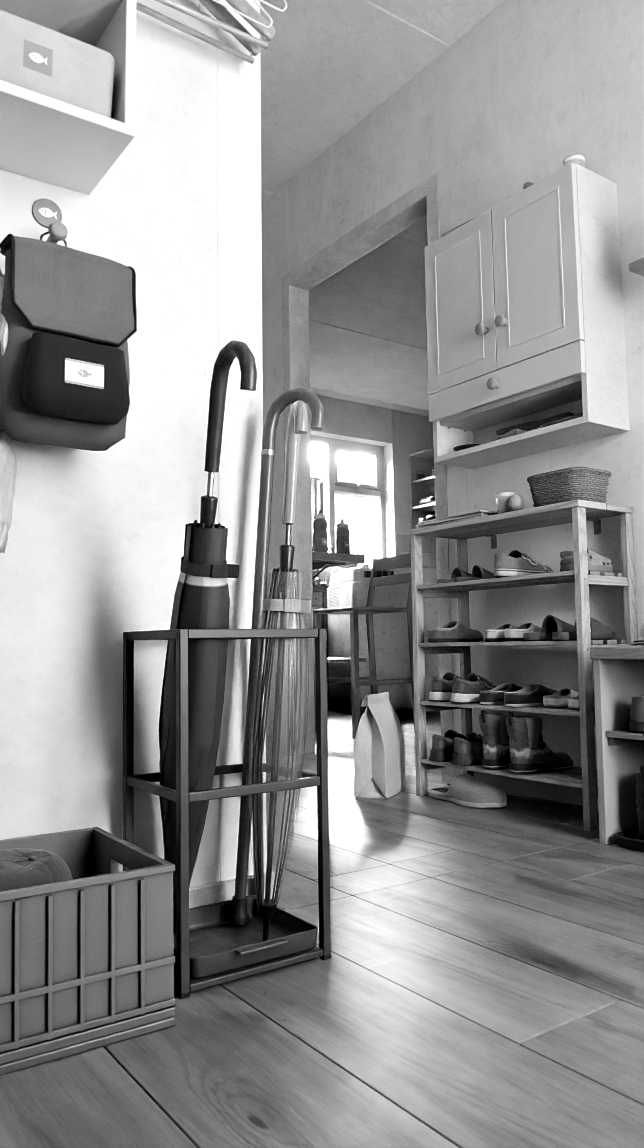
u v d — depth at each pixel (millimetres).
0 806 1230
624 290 2331
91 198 1384
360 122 3389
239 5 1474
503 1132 801
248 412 1529
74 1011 976
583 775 2092
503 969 1208
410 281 4928
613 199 2347
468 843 1974
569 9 2520
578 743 2406
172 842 1265
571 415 2410
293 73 3097
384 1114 836
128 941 1020
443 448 2694
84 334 1187
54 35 1153
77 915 987
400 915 1458
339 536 4189
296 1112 842
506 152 2718
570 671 2439
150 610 1390
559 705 2243
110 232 1399
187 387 1461
